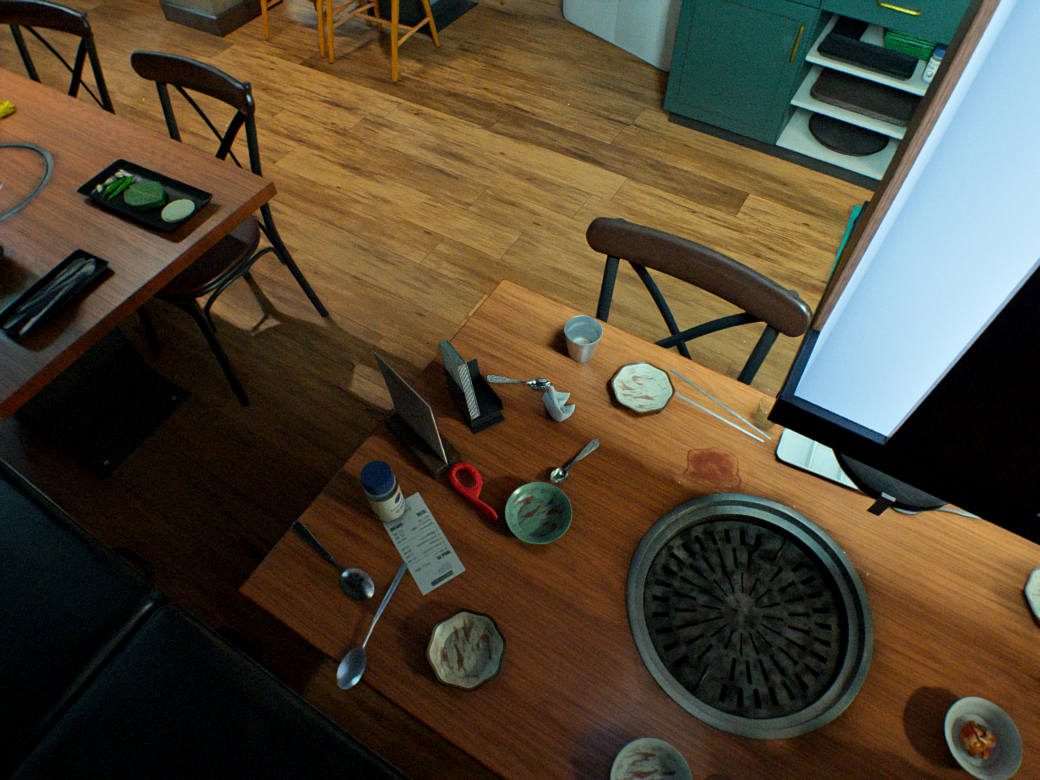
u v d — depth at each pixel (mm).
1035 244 299
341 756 1156
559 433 1219
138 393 2174
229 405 2150
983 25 301
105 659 1268
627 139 2972
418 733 1588
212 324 1929
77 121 1838
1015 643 988
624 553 1085
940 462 422
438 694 961
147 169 1654
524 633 1012
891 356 393
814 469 1164
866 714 936
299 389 2185
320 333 2324
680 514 1130
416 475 1171
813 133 2760
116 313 1418
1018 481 397
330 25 3255
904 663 976
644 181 2797
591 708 949
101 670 1267
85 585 1333
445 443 1181
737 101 2718
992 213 300
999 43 250
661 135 2990
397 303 2402
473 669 974
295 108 3150
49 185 1667
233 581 1809
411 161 2890
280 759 1149
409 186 2789
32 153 1755
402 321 2352
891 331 380
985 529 1099
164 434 2087
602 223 1316
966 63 317
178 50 3515
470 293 2427
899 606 1026
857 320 388
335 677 1664
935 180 304
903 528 1103
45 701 1203
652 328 2324
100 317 1395
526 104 3142
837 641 1038
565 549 1090
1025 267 309
